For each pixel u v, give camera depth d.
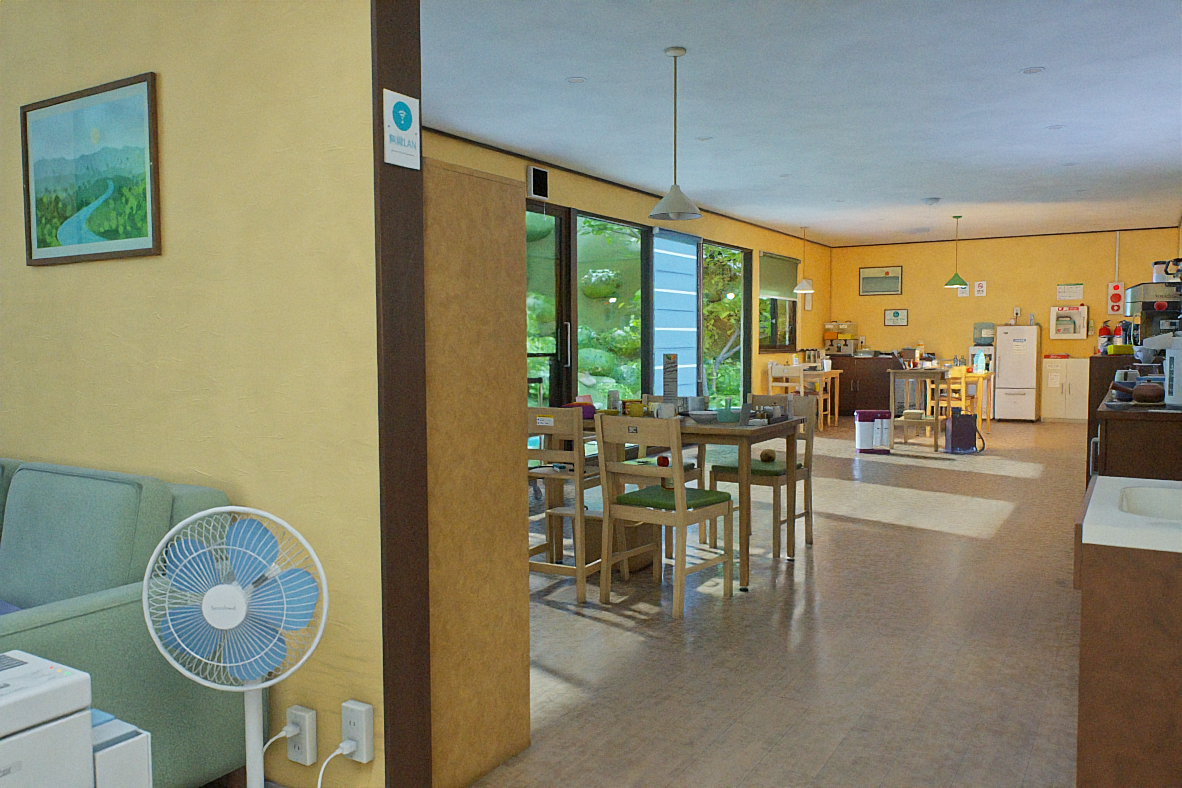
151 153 2.254
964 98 5.255
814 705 2.722
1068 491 6.512
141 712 1.820
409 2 1.931
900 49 4.362
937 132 6.115
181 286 2.244
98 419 2.466
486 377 2.254
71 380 2.526
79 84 2.429
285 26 2.002
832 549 4.748
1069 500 6.149
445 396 2.123
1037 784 2.232
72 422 2.534
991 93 5.152
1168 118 5.760
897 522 5.440
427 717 2.041
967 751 2.413
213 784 2.255
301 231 2.009
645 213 8.527
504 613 2.345
